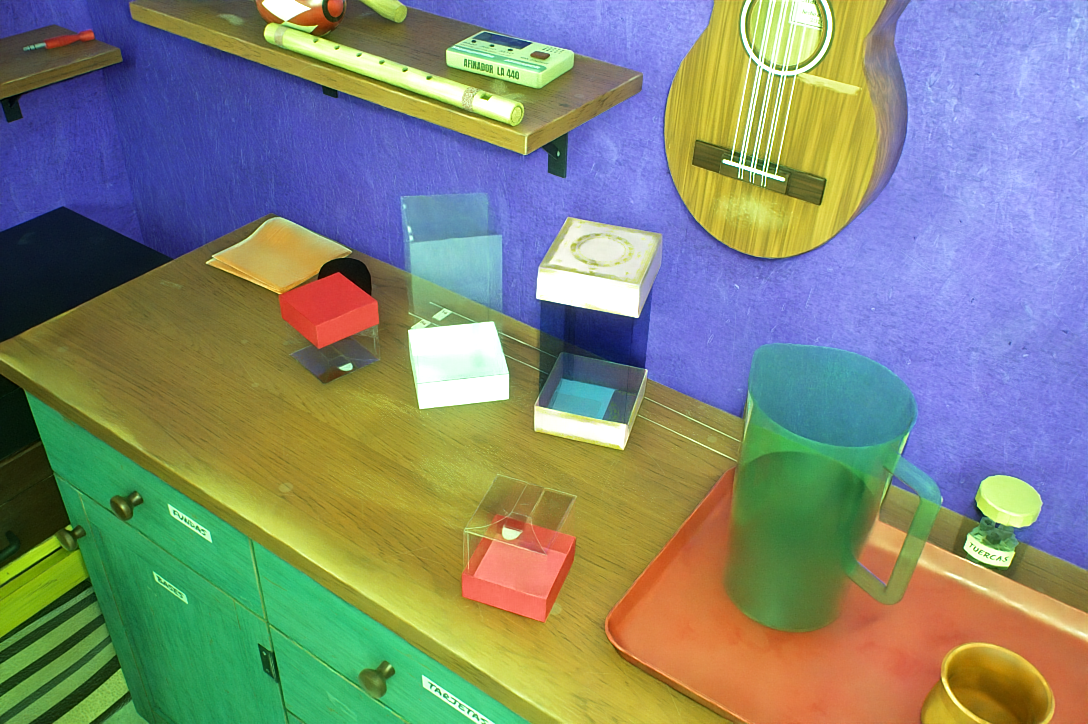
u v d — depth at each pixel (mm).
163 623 1375
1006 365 943
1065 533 990
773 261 1039
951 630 904
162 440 1078
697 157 903
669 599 922
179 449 1067
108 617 1483
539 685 847
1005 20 805
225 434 1089
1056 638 901
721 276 1087
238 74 1411
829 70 803
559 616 906
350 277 1261
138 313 1266
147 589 1347
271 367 1186
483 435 1101
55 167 1606
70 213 1575
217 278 1337
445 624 895
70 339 1218
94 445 1191
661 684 852
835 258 995
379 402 1140
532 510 891
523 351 1227
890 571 958
